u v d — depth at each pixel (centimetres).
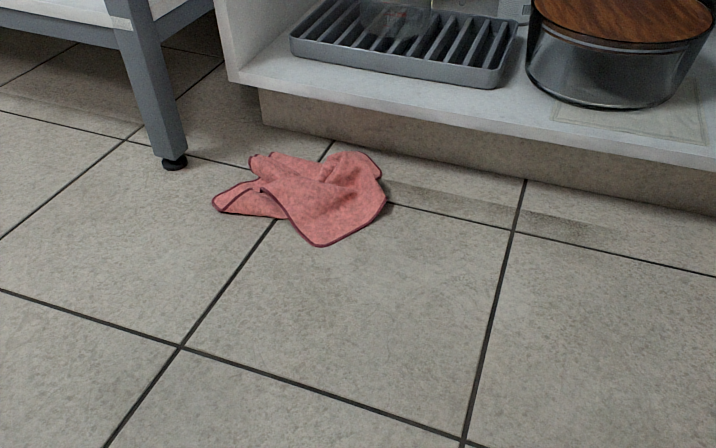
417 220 72.6
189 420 51.7
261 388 54.1
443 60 73.0
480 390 54.2
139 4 65.2
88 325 59.7
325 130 86.0
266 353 57.1
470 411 52.8
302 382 54.7
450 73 72.2
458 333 59.1
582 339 58.8
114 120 89.9
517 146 76.4
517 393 54.0
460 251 68.4
